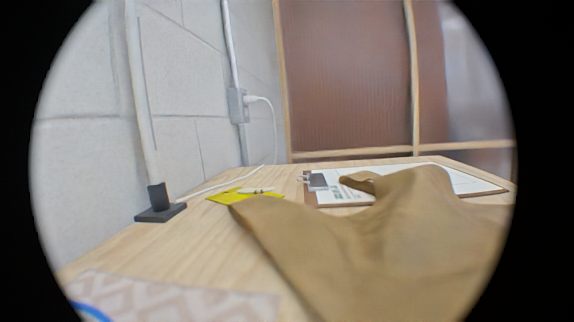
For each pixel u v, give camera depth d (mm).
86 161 238
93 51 243
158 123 372
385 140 1843
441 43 1570
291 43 1818
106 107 268
